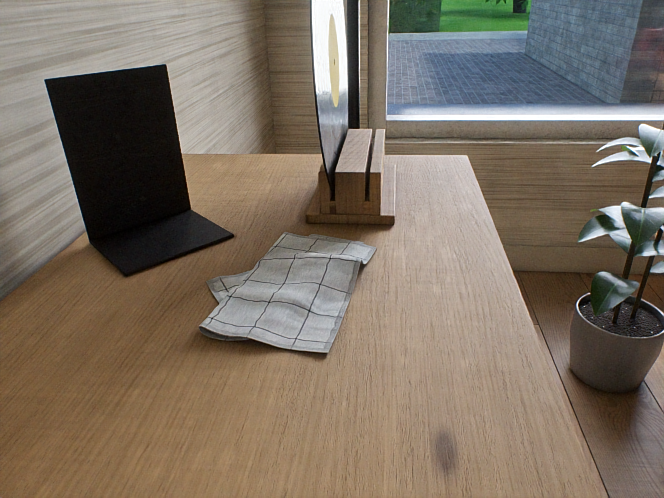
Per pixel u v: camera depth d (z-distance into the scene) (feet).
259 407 1.094
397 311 1.395
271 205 2.079
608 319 3.806
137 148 1.808
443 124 5.052
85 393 1.146
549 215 5.199
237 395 1.127
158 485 0.930
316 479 0.932
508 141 4.953
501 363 1.197
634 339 3.548
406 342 1.275
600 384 3.840
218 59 3.436
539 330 4.559
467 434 1.014
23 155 1.647
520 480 0.919
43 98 1.734
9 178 1.589
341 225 1.892
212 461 0.974
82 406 1.110
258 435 1.026
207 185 2.305
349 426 1.041
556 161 4.938
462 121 5.019
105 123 1.709
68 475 0.954
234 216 1.991
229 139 3.711
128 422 1.066
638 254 3.475
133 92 1.735
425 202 2.064
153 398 1.126
